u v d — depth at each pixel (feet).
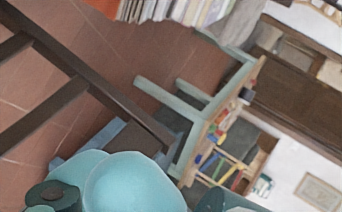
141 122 3.347
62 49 3.452
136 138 3.290
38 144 9.493
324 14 16.515
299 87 22.774
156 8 6.871
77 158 0.614
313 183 21.609
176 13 6.713
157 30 11.824
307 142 20.836
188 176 12.732
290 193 22.413
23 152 9.133
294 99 22.137
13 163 9.017
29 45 3.448
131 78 11.985
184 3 6.621
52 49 3.422
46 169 10.437
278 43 31.483
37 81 8.249
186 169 12.517
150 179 0.448
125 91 12.090
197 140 11.958
